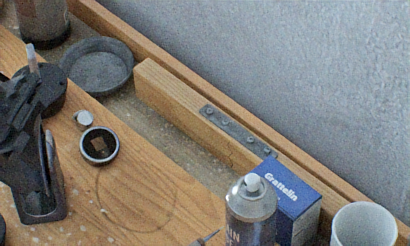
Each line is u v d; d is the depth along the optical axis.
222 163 1.275
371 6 1.016
